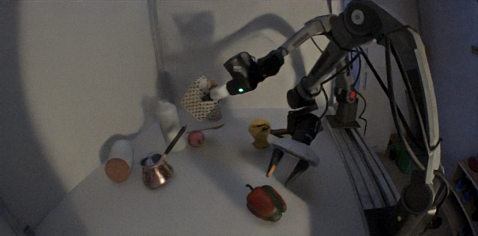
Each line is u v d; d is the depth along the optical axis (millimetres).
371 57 1277
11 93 218
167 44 1025
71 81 503
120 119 789
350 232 293
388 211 265
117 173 517
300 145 405
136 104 901
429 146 149
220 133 818
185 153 689
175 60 1062
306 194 425
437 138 150
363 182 376
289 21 819
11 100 221
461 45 596
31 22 236
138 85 911
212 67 1028
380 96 1393
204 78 609
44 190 344
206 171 570
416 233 177
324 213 358
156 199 461
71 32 455
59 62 430
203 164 608
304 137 409
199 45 986
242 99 1072
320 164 525
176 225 376
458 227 420
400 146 1392
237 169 563
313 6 752
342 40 247
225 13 872
